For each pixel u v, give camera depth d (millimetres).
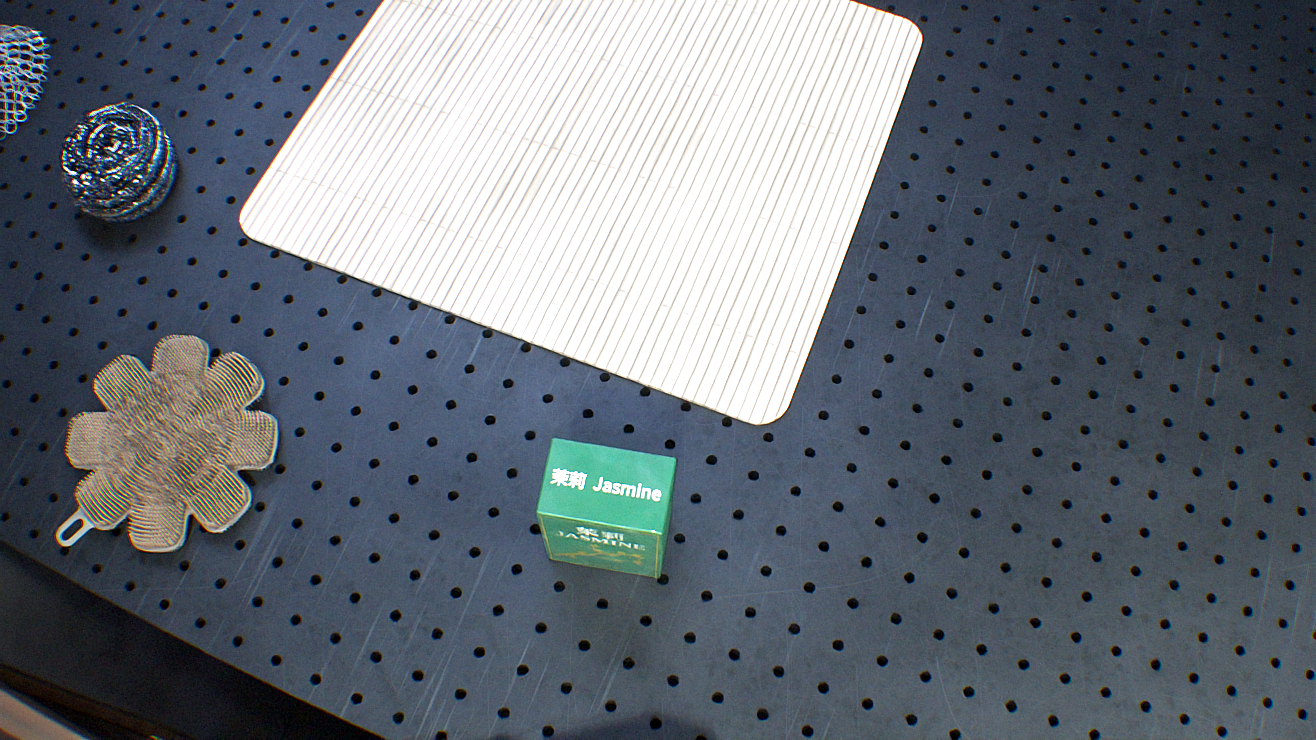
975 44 775
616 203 704
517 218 697
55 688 958
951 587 608
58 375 647
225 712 1397
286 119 732
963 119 745
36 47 744
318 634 587
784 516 623
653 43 761
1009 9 792
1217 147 746
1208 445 648
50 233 690
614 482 539
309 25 768
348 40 762
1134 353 673
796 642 593
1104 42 783
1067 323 680
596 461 544
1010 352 671
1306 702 580
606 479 540
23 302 668
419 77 744
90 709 1030
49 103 738
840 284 687
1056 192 722
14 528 604
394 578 602
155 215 697
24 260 681
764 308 675
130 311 667
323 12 774
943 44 774
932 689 584
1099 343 675
